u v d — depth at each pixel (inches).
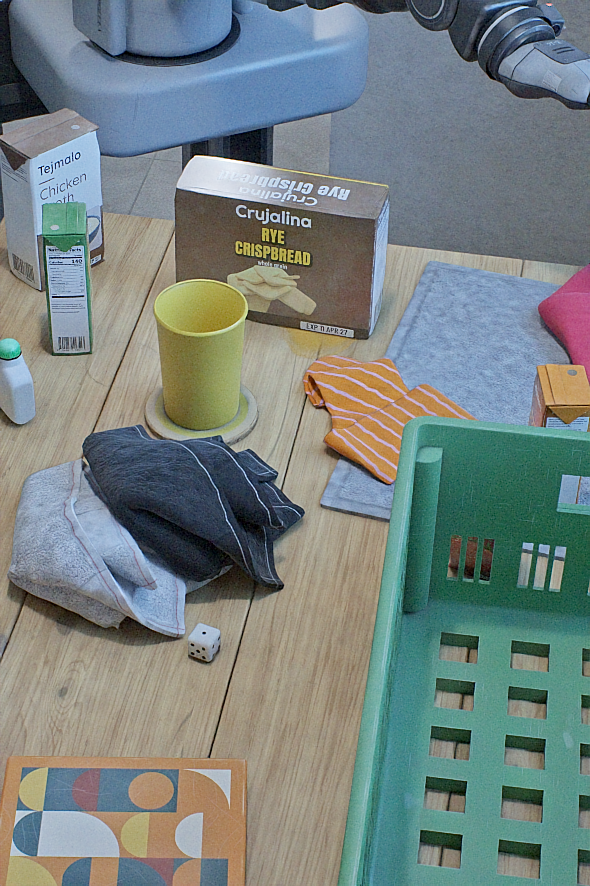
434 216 101.76
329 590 51.38
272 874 43.95
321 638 49.95
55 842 43.37
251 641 49.81
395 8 61.63
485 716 47.31
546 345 60.06
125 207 119.40
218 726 47.51
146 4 73.37
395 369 58.10
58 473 53.33
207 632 49.05
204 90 74.94
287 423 56.96
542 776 45.84
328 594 51.25
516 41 57.72
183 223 59.13
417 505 47.43
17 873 42.67
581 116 96.34
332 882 43.82
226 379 55.09
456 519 48.42
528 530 48.32
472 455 46.96
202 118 75.72
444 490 47.84
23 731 47.19
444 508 48.23
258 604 50.89
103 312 61.18
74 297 57.81
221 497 50.51
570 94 55.93
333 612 50.72
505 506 47.90
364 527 53.40
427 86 96.77
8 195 60.49
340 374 57.65
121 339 60.07
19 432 56.33
